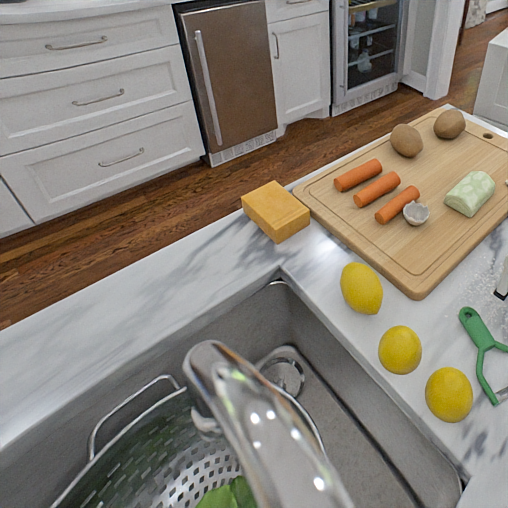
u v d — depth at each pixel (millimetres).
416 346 513
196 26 1742
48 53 1474
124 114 1733
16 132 1520
